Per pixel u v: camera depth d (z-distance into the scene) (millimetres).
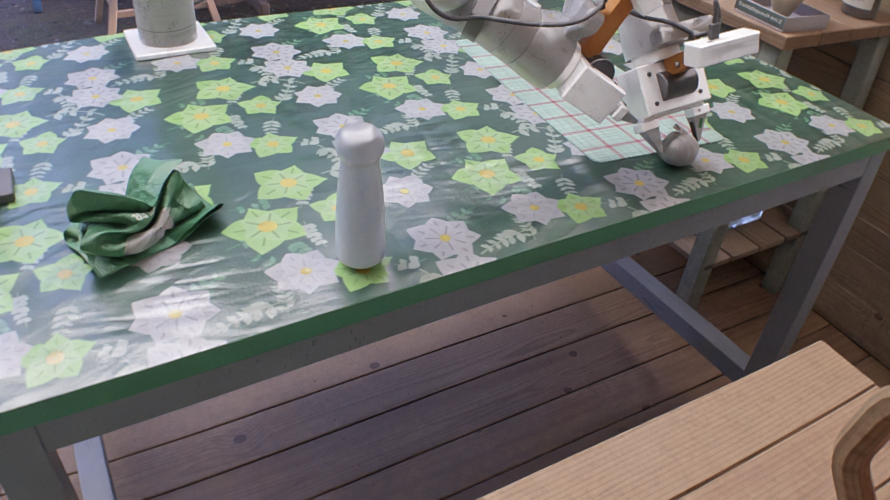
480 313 1797
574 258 799
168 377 580
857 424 293
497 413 1536
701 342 1471
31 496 587
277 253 696
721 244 1746
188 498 1316
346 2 3750
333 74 1063
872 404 286
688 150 872
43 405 531
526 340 1728
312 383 1569
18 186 761
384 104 991
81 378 549
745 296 1931
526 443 1476
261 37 1164
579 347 1722
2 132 856
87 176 786
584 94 789
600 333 1769
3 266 650
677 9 1556
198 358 586
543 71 783
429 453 1439
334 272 678
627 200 824
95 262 655
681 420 428
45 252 672
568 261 797
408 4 1357
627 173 876
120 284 643
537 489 382
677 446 412
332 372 1599
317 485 1361
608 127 974
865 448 293
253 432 1451
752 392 451
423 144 903
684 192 847
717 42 754
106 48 1088
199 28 1156
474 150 899
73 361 562
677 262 2038
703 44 751
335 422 1486
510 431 1499
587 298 1879
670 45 845
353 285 664
